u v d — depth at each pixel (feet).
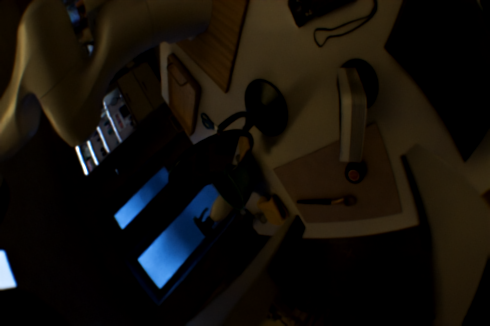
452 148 0.277
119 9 0.631
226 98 1.495
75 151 6.268
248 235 8.900
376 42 0.484
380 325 3.835
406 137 0.521
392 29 0.393
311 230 1.506
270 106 1.108
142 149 8.683
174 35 1.012
